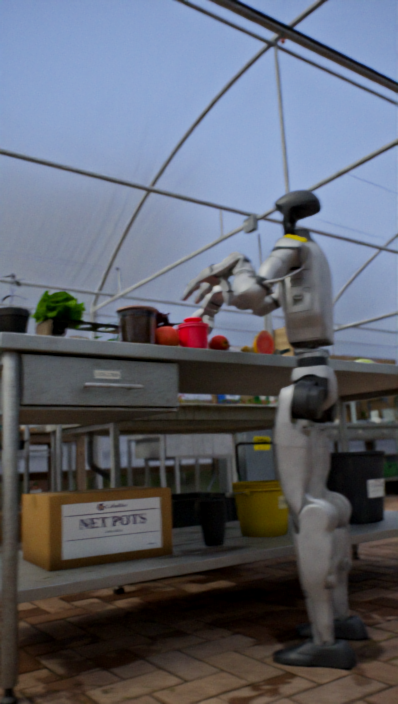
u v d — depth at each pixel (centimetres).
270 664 147.9
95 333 557.4
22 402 143.2
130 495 172.5
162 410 166.9
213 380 215.3
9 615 132.4
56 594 139.7
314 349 167.3
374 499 232.7
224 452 525.8
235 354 180.1
